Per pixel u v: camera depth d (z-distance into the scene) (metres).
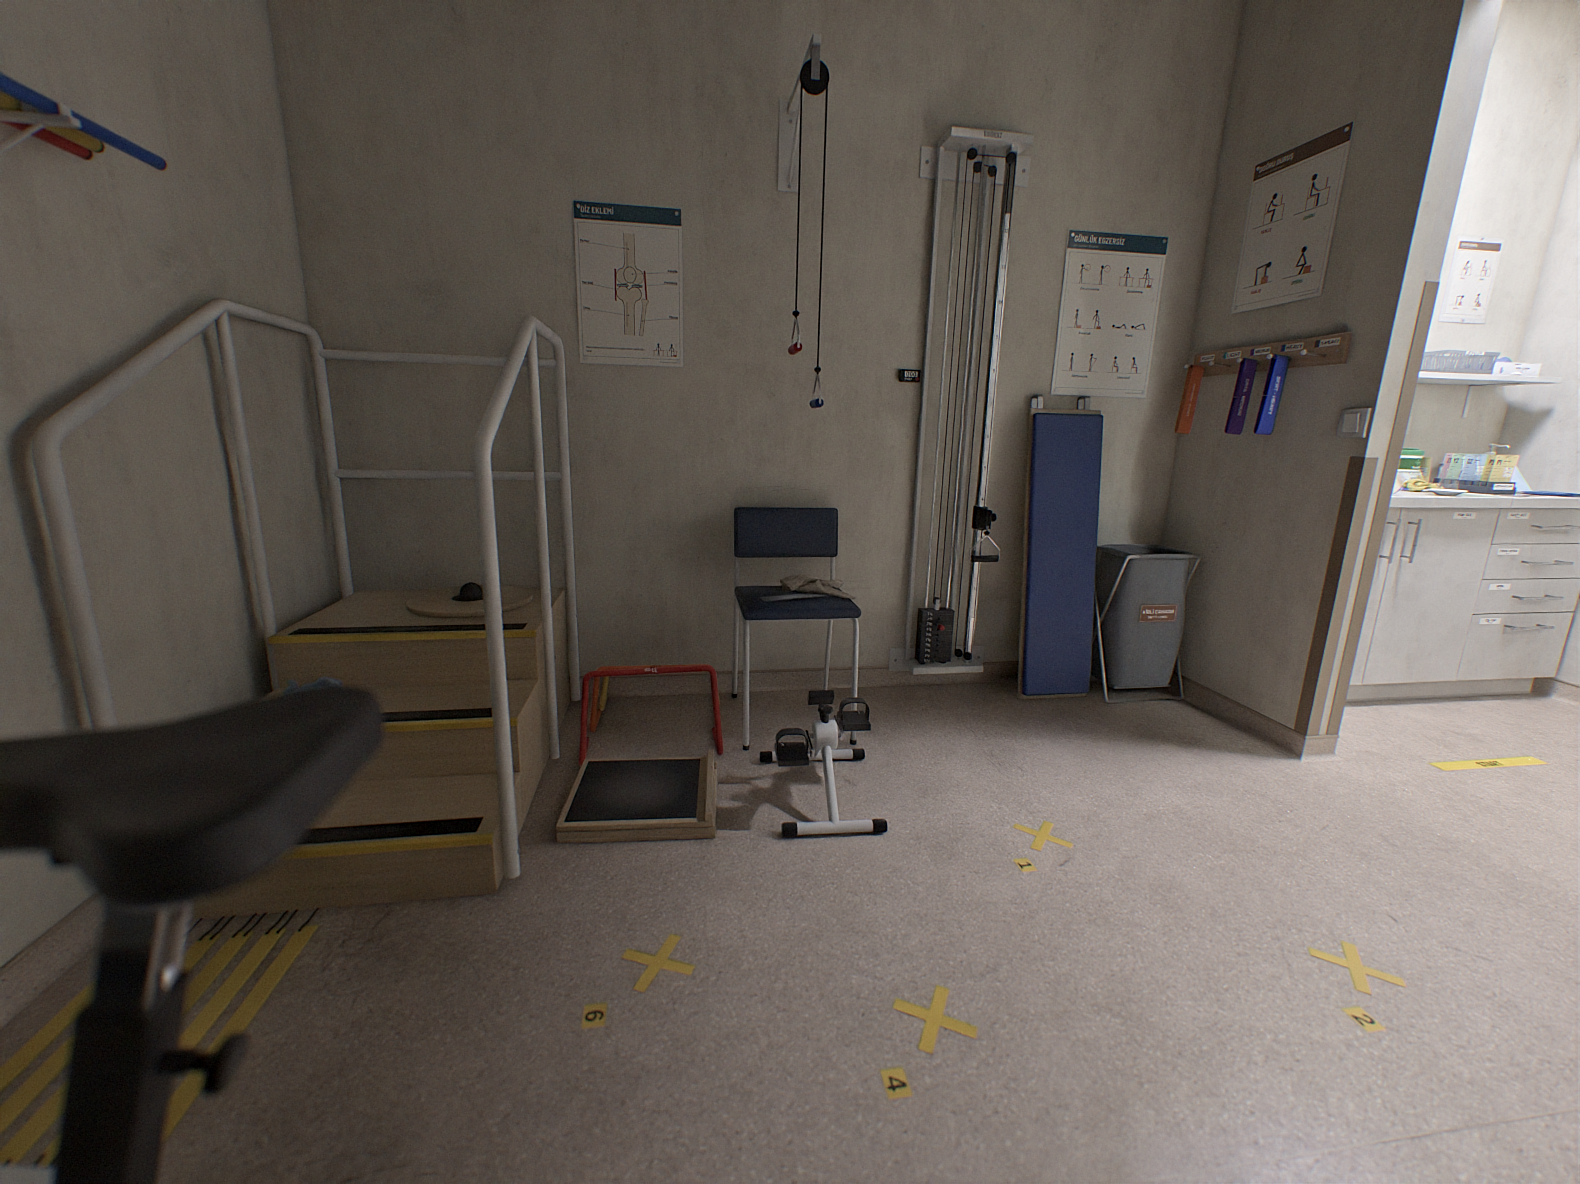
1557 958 1.408
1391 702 2.767
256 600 1.902
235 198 1.838
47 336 1.284
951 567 2.666
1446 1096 1.104
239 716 0.511
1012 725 2.455
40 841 0.416
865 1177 0.959
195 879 0.377
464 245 2.218
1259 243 2.384
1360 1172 0.985
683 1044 1.157
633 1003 1.236
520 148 2.183
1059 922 1.468
